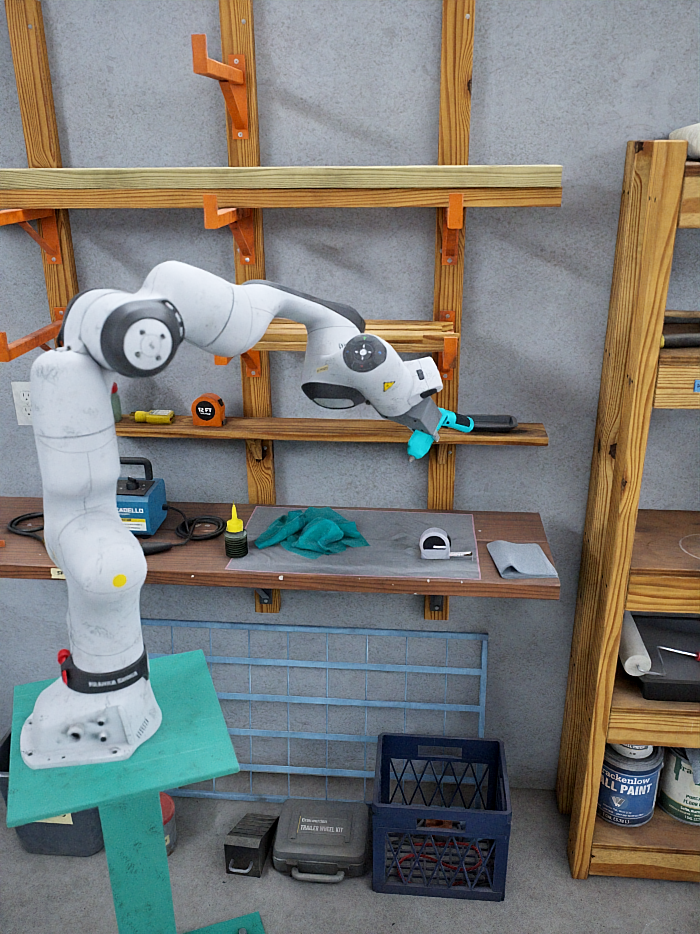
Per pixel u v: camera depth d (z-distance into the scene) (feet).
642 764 6.572
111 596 3.764
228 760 4.203
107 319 3.540
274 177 5.326
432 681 7.404
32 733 4.298
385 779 7.311
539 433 6.027
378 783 6.600
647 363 5.134
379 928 6.394
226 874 6.880
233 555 5.822
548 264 5.940
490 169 5.170
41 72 5.651
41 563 5.811
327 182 5.303
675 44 5.344
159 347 3.583
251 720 7.763
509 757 7.645
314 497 6.820
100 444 3.750
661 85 5.440
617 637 5.895
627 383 5.391
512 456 6.521
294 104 5.694
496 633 7.151
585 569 6.588
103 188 5.470
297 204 5.400
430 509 6.605
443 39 5.346
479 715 7.256
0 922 6.474
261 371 6.317
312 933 6.359
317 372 4.500
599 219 5.792
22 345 5.595
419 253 5.995
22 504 6.772
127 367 3.563
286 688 7.584
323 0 5.437
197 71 4.648
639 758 6.669
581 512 6.647
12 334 6.525
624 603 5.792
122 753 4.213
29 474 6.988
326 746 7.460
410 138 5.707
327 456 6.669
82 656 4.124
